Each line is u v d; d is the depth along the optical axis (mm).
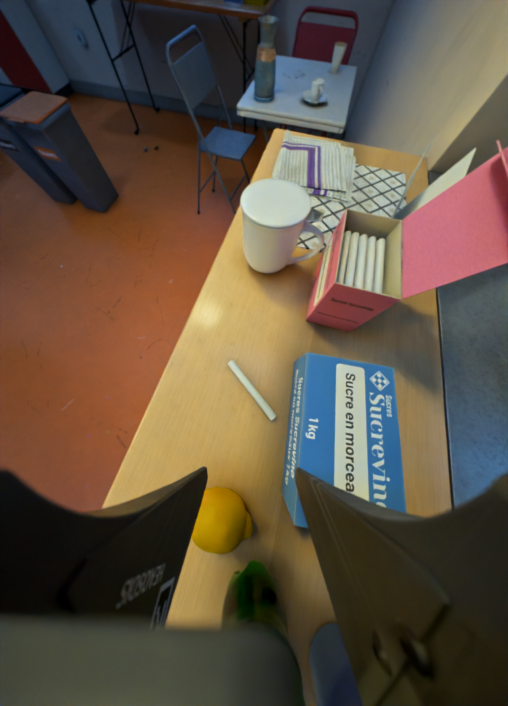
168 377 232
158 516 57
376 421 170
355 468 157
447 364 246
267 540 180
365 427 168
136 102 2224
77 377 1116
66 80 2189
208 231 1549
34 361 1143
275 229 199
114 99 2256
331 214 336
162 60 1875
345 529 56
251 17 1199
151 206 1635
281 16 1490
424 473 203
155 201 1659
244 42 1335
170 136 2015
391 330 261
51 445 991
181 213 1614
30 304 1277
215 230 1555
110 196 1593
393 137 638
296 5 1434
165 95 2104
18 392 1079
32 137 1141
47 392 1083
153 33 1740
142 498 61
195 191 1717
